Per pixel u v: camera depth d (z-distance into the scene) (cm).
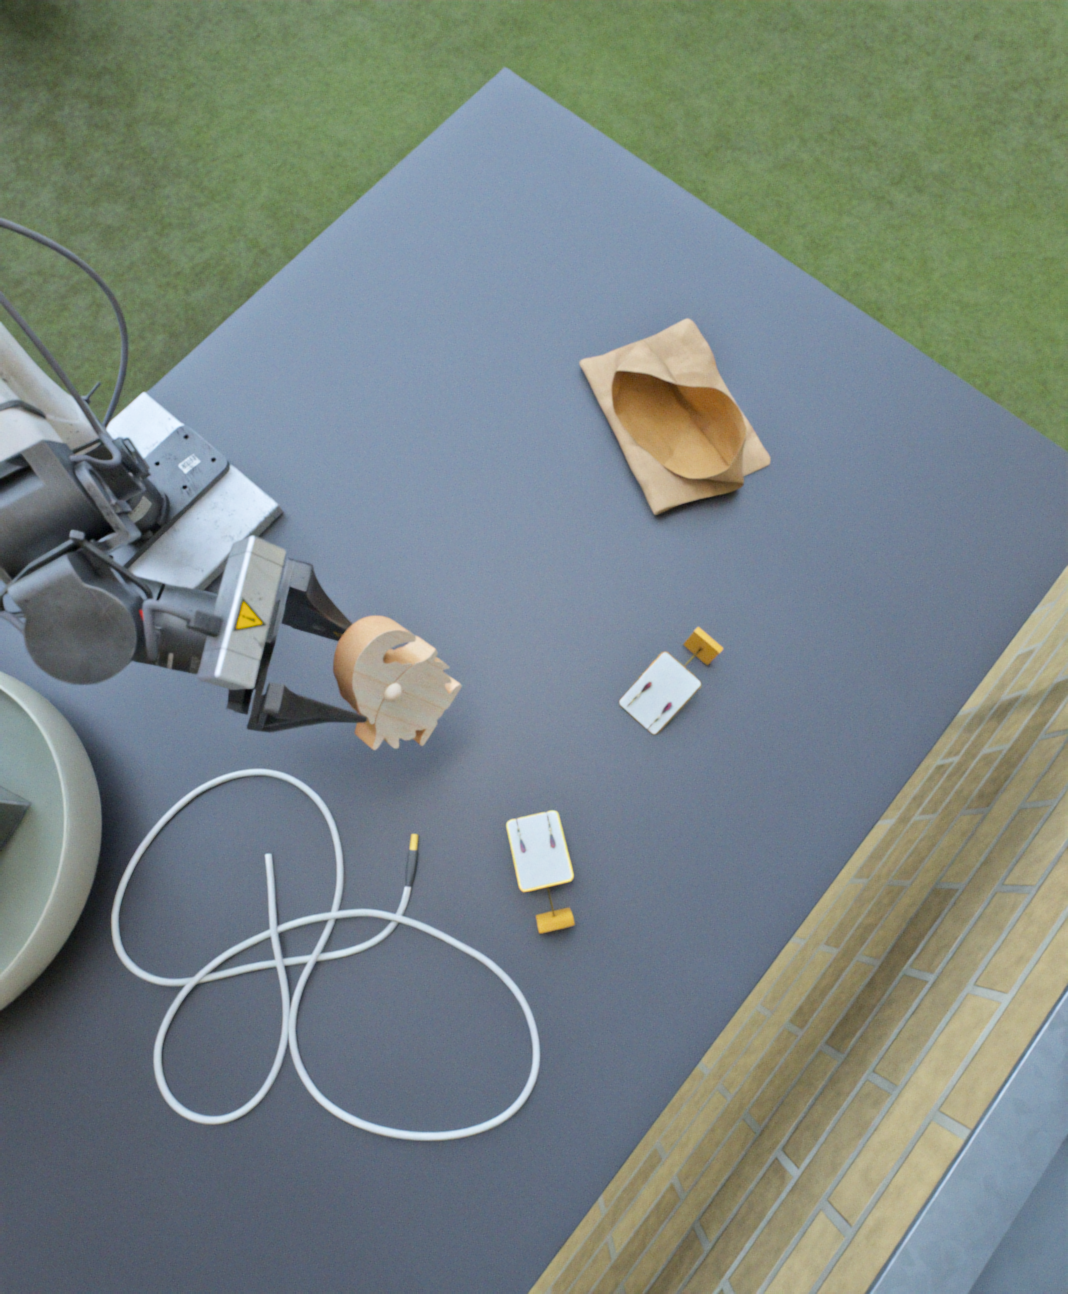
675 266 91.9
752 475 85.8
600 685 80.2
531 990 73.4
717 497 85.1
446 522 84.2
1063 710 103.9
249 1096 71.2
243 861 75.9
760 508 84.9
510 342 89.4
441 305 90.4
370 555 83.3
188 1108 70.9
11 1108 70.8
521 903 75.2
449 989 73.4
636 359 83.0
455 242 92.4
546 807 77.3
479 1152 70.2
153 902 75.0
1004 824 95.5
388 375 88.3
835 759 78.6
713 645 77.9
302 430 86.6
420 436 86.6
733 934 74.7
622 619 81.9
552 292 90.9
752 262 92.1
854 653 81.2
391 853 76.2
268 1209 69.1
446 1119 70.8
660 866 76.1
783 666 80.8
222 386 87.8
